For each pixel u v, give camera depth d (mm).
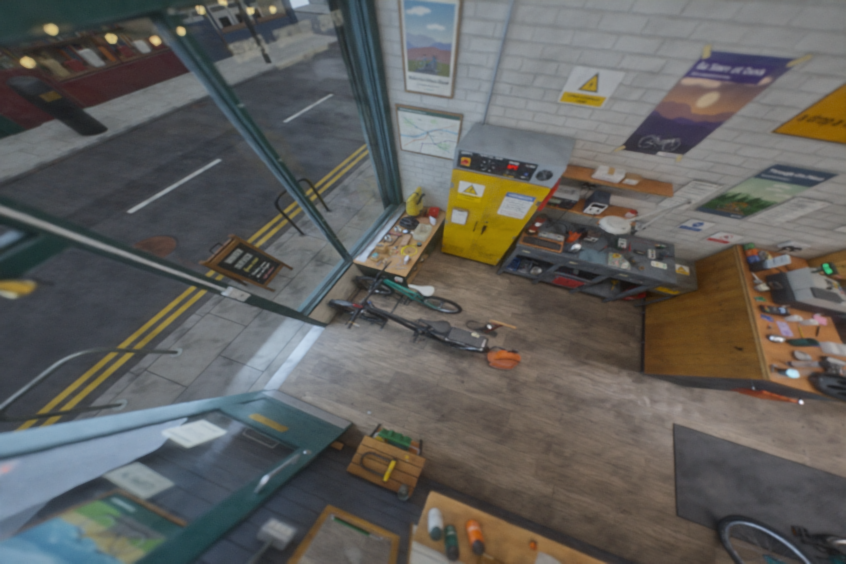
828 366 1407
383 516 1381
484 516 1306
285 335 2650
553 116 1640
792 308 1788
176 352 2515
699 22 1097
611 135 1638
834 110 1216
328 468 1677
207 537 760
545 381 2440
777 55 1114
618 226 1771
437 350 2591
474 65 1509
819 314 1757
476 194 2008
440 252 3314
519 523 1786
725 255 2199
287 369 2457
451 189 2045
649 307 2759
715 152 1544
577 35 1252
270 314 2780
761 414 2312
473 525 1250
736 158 1538
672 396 2385
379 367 2487
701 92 1305
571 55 1330
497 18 1285
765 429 2246
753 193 1690
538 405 2322
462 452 2114
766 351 1610
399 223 2818
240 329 2679
